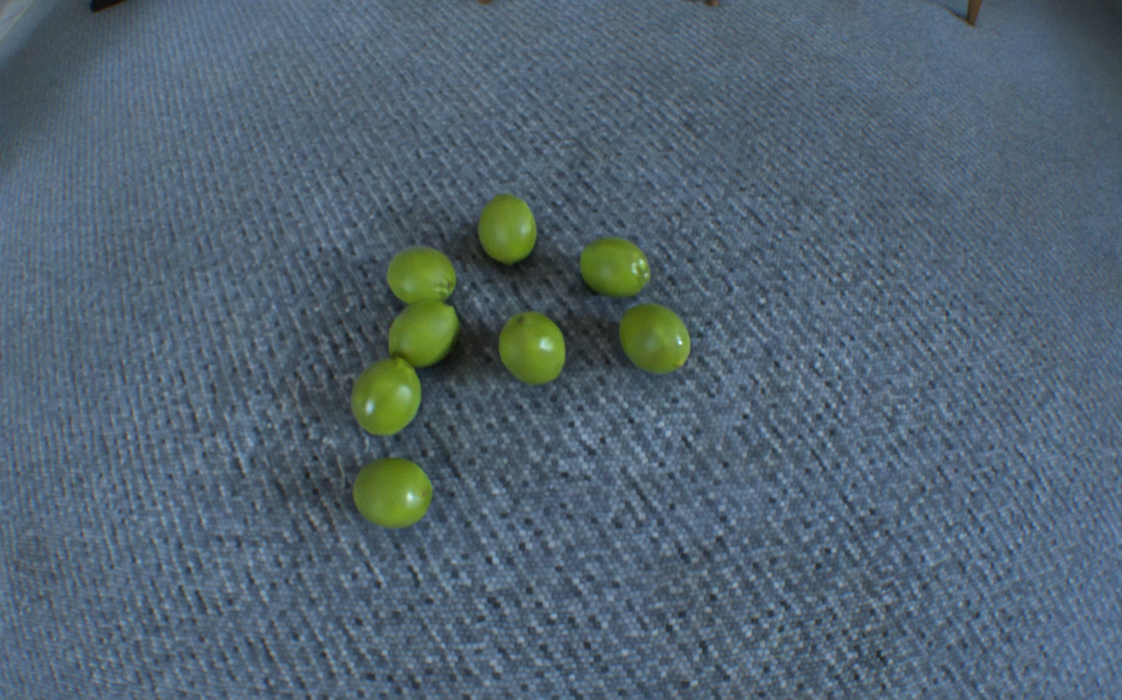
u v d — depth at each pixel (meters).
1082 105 0.731
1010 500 0.432
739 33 0.731
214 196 0.603
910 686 0.368
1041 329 0.514
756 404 0.483
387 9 0.770
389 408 0.430
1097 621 0.366
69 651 0.372
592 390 0.490
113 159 0.652
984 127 0.666
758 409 0.481
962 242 0.565
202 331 0.521
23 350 0.515
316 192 0.597
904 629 0.390
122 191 0.620
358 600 0.413
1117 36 0.946
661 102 0.653
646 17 0.743
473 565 0.427
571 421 0.478
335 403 0.487
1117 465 0.437
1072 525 0.414
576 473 0.459
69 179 0.643
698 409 0.482
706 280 0.538
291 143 0.636
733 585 0.416
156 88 0.723
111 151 0.661
